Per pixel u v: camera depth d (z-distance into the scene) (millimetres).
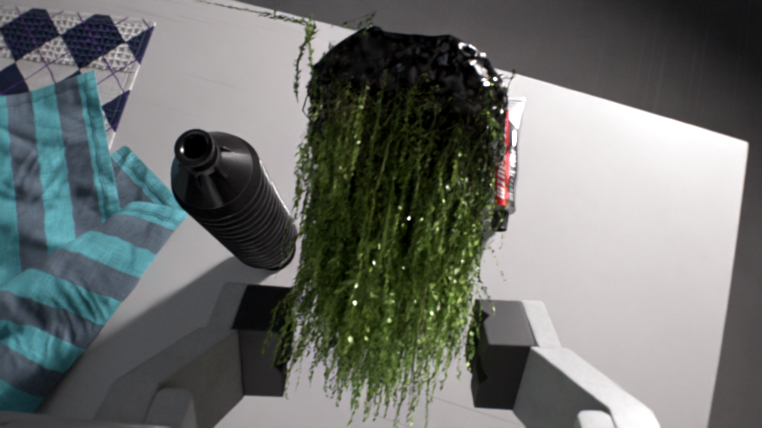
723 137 446
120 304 418
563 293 412
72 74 478
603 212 429
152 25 490
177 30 491
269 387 113
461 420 387
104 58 481
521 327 112
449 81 92
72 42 488
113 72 477
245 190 278
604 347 399
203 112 465
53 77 478
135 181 447
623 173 438
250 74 475
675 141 446
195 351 99
